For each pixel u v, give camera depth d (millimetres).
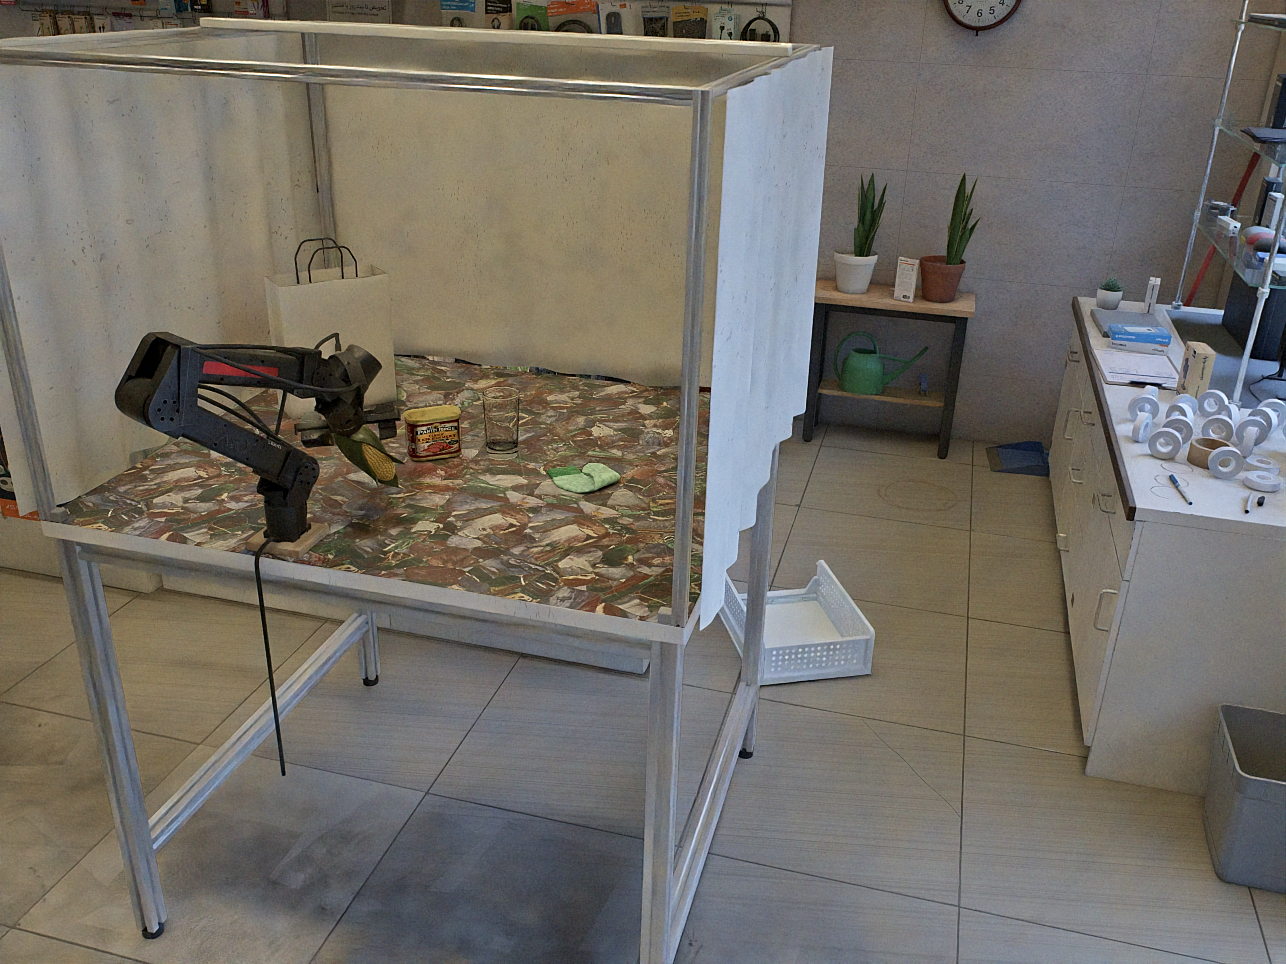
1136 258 4249
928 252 4439
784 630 3289
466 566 1728
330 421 1800
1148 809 2638
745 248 1543
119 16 4901
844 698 3003
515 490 1982
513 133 2369
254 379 1622
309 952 2184
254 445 1652
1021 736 2877
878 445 4619
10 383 1768
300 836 2471
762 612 2588
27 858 2388
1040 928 2297
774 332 1916
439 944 2211
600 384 2494
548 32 2245
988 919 2315
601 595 1661
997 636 3311
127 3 4881
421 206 2488
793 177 1875
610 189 2370
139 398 1498
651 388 2481
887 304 4286
